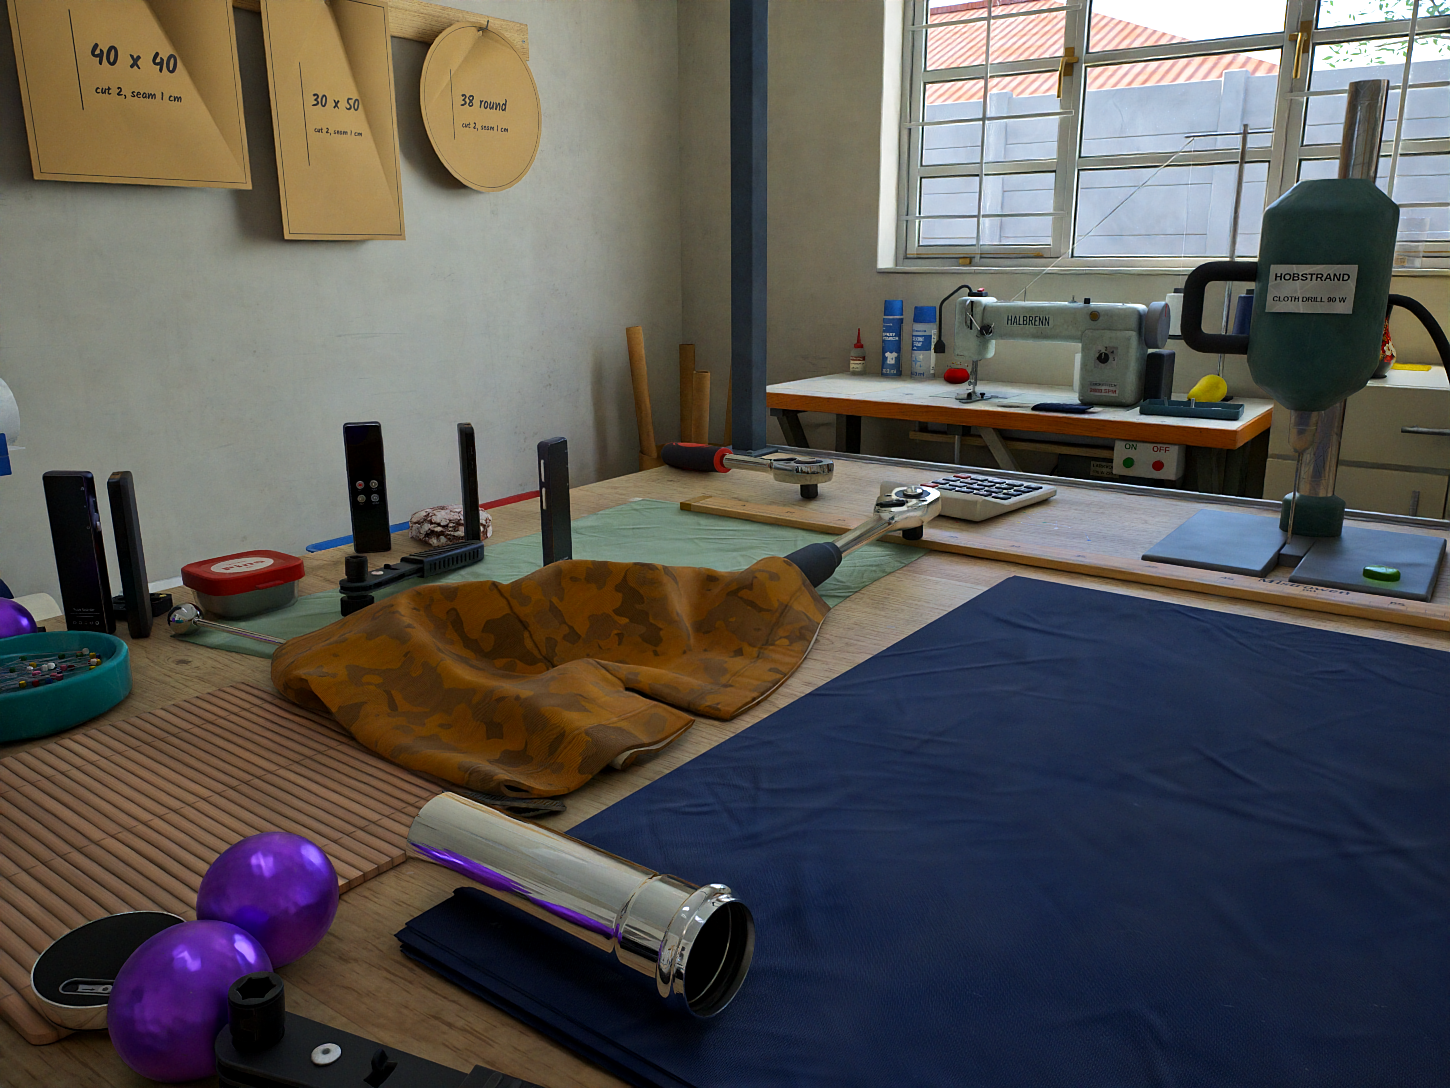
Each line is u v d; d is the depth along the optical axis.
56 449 2.111
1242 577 0.750
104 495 2.196
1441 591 0.743
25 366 2.047
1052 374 2.935
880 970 0.342
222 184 2.231
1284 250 0.712
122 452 2.212
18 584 2.090
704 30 3.339
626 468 3.494
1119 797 0.449
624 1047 0.309
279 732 0.522
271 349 2.444
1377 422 2.069
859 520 0.914
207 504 2.374
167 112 2.123
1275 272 0.713
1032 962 0.345
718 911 0.337
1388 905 0.374
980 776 0.468
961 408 2.508
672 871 0.397
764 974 0.340
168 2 2.096
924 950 0.351
